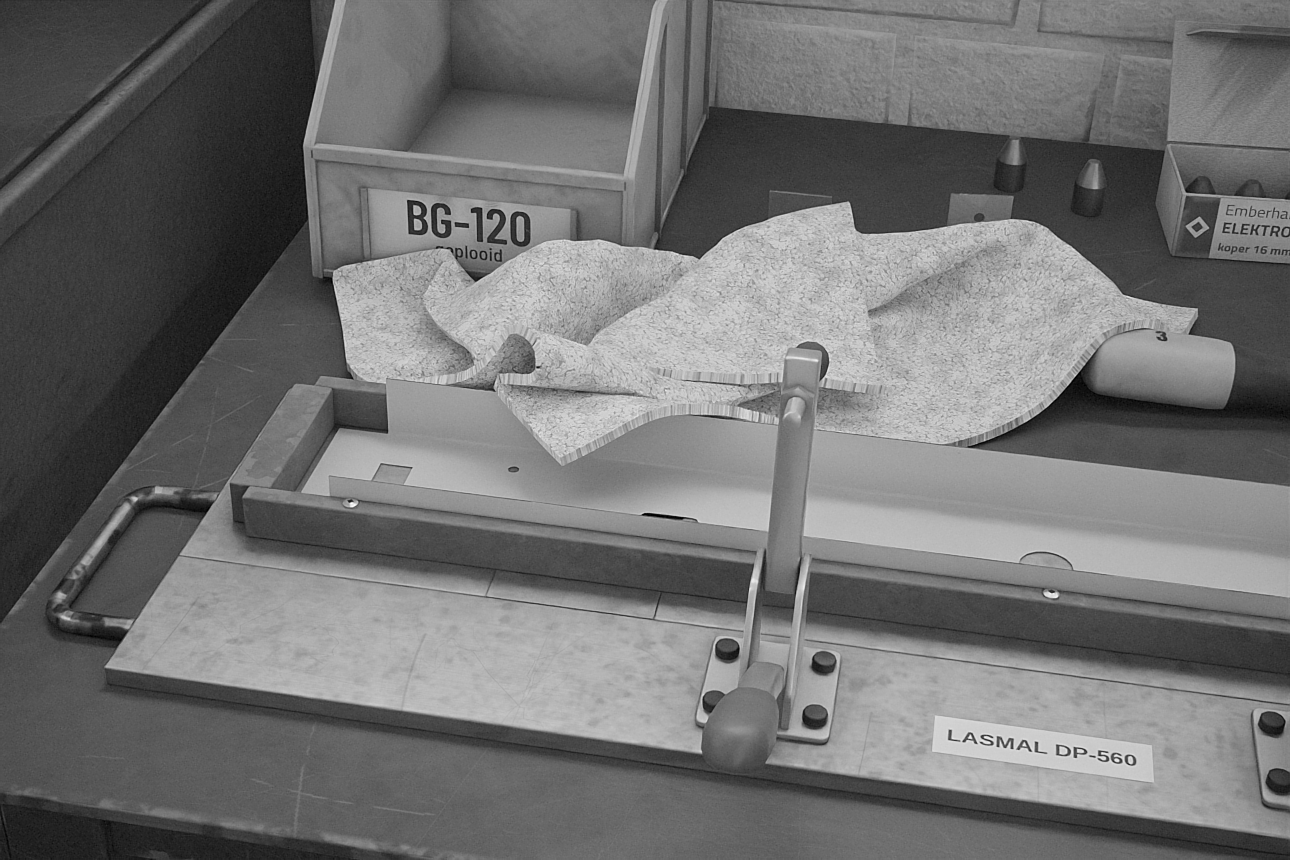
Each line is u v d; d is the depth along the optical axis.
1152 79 1.034
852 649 0.657
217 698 0.637
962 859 0.585
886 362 0.831
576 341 0.817
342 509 0.688
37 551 0.827
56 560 0.701
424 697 0.630
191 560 0.690
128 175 0.873
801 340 0.803
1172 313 0.873
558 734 0.618
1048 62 1.040
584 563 0.681
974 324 0.852
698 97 1.023
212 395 0.801
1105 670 0.651
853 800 0.606
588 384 0.730
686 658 0.651
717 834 0.591
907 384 0.816
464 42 1.053
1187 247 0.931
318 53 1.119
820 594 0.669
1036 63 1.041
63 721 0.627
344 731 0.626
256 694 0.632
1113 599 0.655
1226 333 0.871
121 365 0.891
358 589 0.678
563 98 1.060
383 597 0.675
